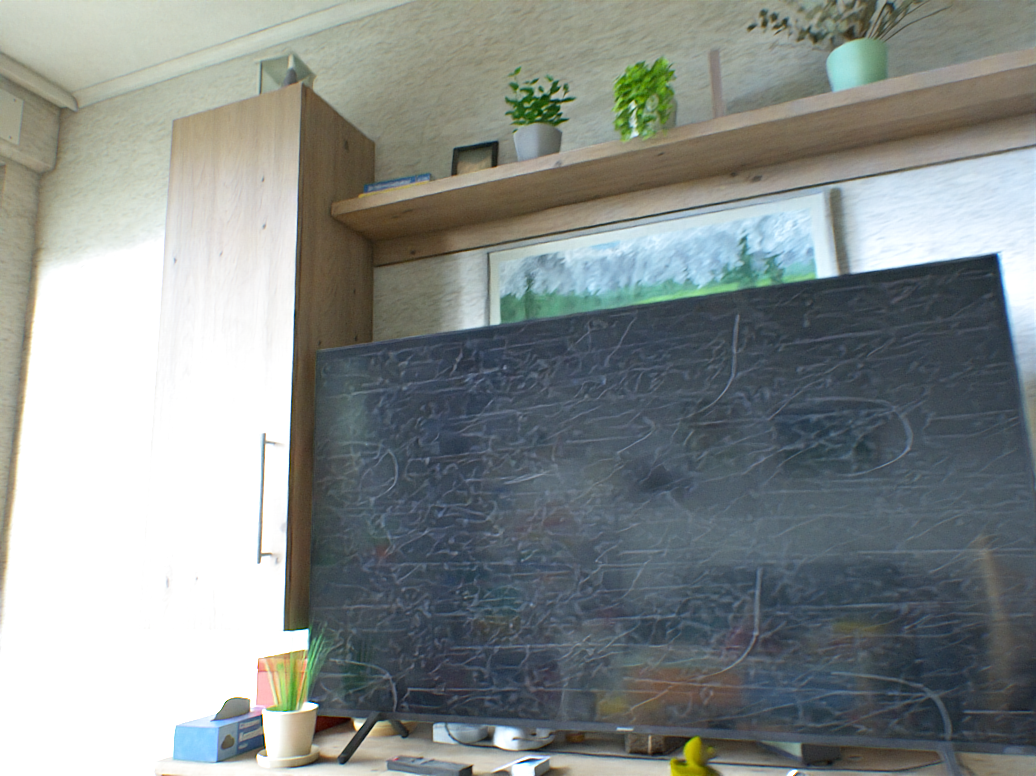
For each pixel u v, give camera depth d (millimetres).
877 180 1816
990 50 1775
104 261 2742
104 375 2639
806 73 1925
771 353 1527
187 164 2175
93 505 2549
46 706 2467
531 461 1673
